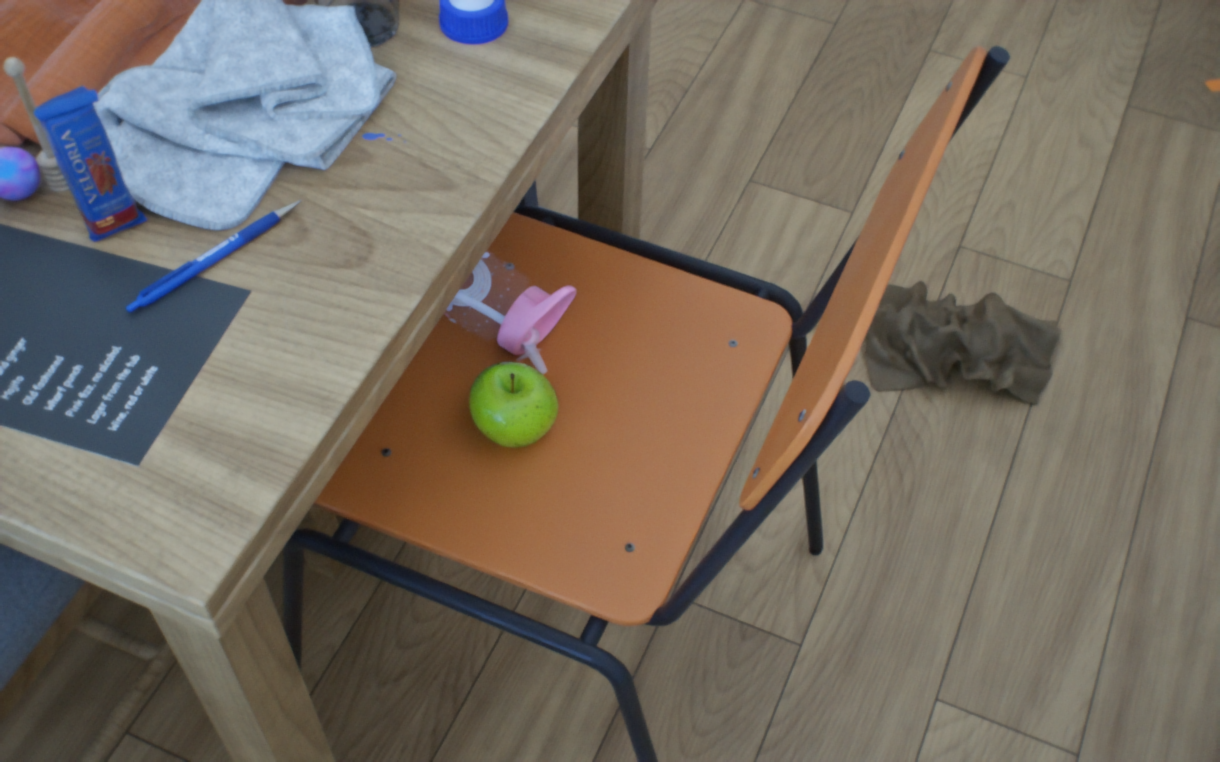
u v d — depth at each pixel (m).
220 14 0.993
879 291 0.821
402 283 0.901
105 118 0.956
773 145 2.069
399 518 1.139
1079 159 2.058
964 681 1.539
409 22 1.066
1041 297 1.889
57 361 0.858
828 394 0.784
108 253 0.914
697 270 1.333
